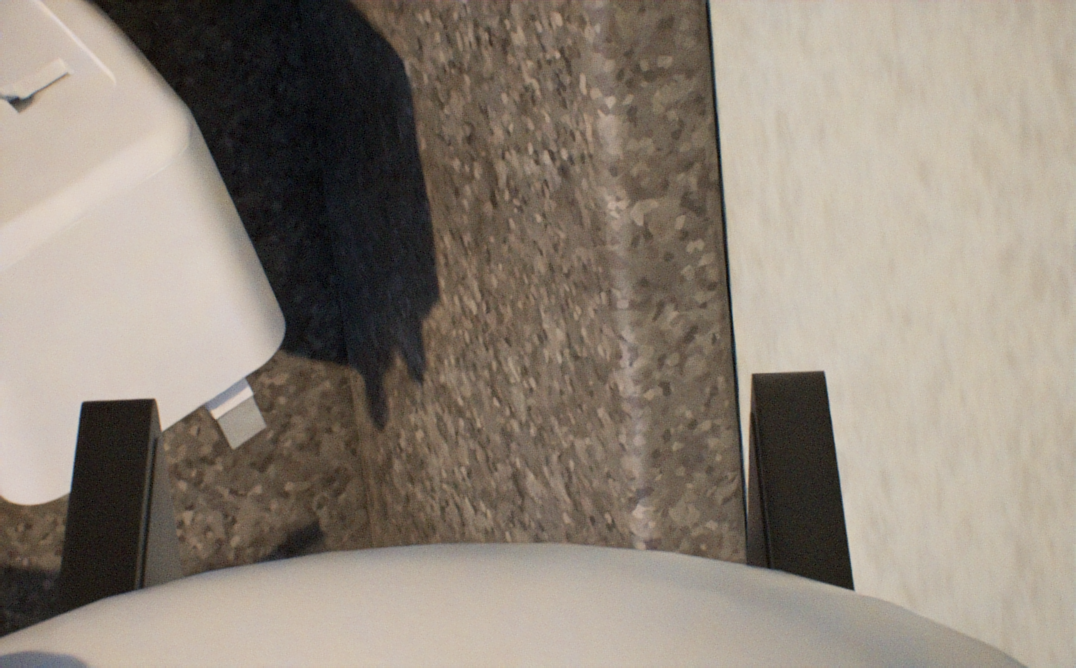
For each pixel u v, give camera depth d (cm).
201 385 43.5
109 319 42.0
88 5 43.8
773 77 41.2
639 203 42.5
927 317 39.5
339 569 14.8
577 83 42.0
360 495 54.4
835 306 41.5
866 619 14.9
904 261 39.6
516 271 45.7
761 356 43.8
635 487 44.4
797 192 41.5
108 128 41.6
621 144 42.0
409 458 51.8
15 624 52.0
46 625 15.1
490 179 45.5
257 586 14.8
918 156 38.6
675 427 44.2
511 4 43.1
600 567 14.8
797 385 17.7
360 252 51.0
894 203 39.4
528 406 46.8
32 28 43.8
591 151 42.3
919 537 41.4
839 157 40.3
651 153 42.3
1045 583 38.9
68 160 41.3
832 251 41.2
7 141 42.1
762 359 43.8
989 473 39.3
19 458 42.5
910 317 39.9
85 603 16.6
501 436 48.0
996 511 39.4
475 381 48.3
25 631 15.2
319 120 50.9
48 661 14.7
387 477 53.0
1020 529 39.1
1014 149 36.6
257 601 14.6
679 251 43.1
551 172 43.6
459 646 14.2
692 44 42.0
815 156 40.8
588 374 44.5
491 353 47.4
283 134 51.1
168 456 52.3
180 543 53.0
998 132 36.8
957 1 36.8
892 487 41.6
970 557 40.4
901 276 39.8
